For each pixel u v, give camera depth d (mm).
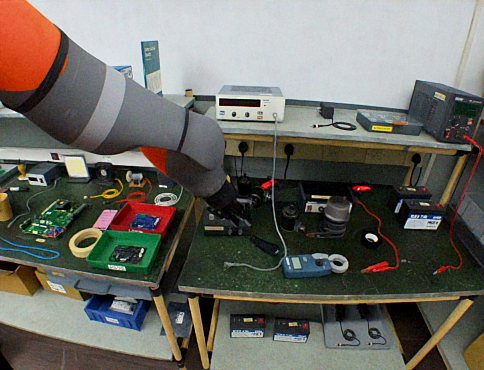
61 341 1103
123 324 1006
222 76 979
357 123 872
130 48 933
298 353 988
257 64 951
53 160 1109
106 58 952
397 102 988
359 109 1014
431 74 922
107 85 320
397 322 1295
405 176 1111
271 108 790
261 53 931
